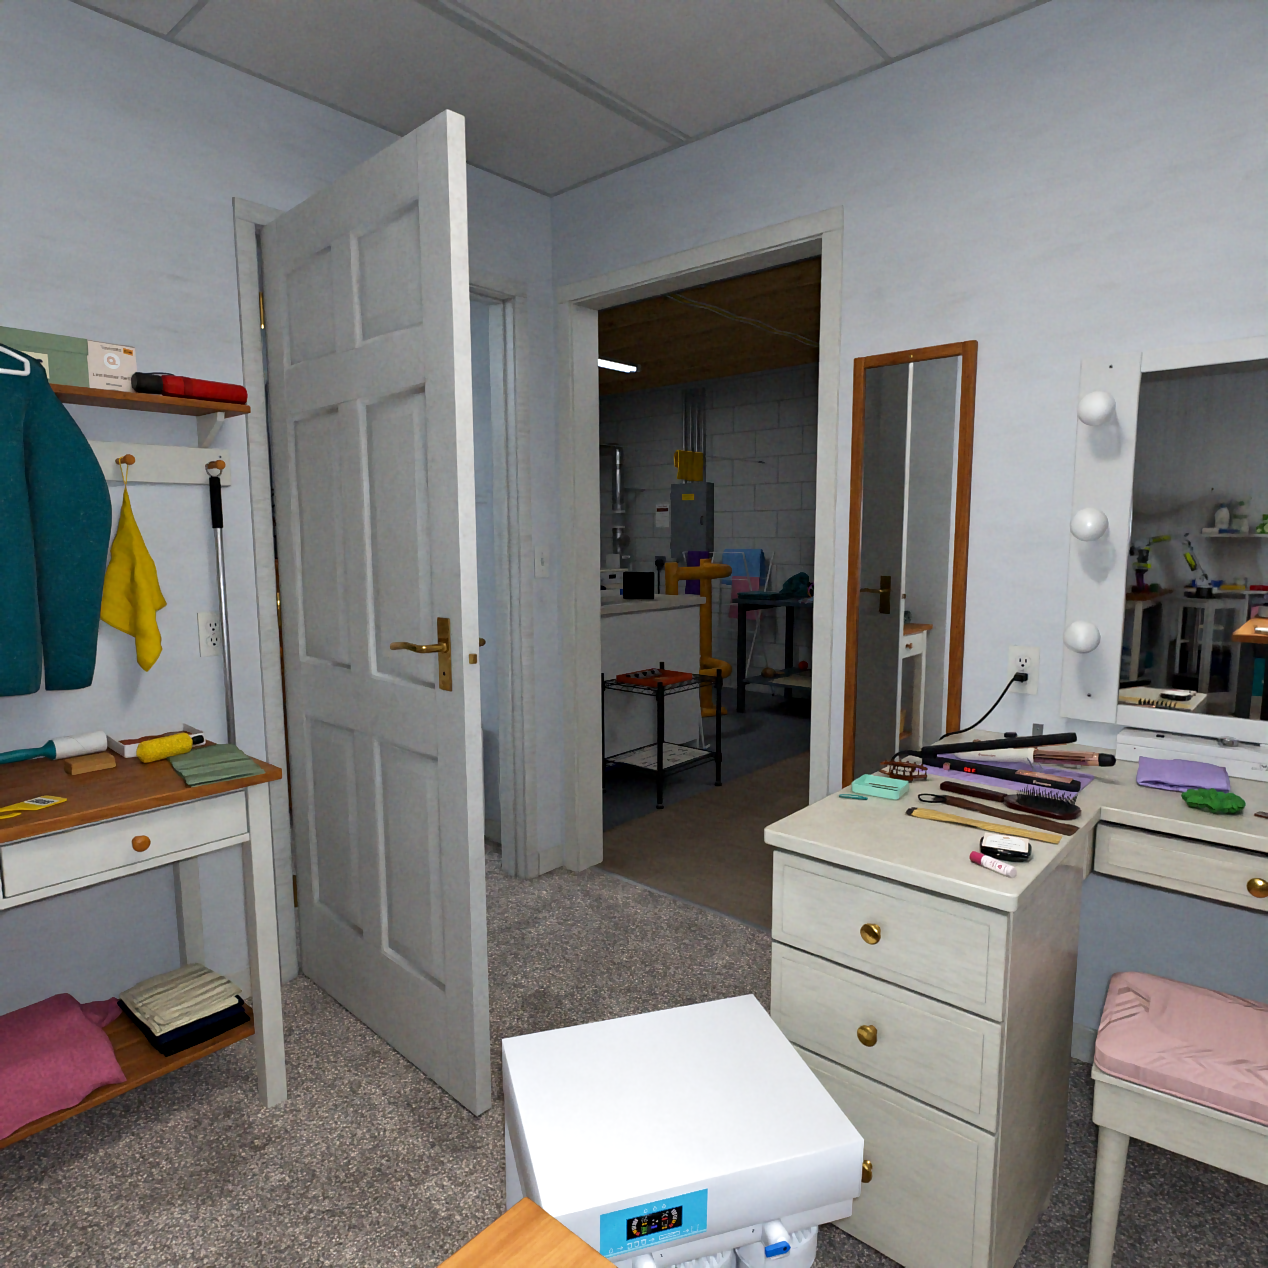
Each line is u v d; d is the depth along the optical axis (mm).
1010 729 2009
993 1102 1176
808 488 6071
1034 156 1856
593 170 2643
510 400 2810
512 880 3004
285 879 2302
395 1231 1492
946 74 1962
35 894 1459
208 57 2001
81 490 1674
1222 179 1641
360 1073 1931
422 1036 1909
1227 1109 1181
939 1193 1242
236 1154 1680
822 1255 1438
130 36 1878
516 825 3008
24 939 1861
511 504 2858
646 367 6047
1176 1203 1545
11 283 1751
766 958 2443
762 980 2323
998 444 1965
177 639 2054
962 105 1945
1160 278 1723
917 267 2050
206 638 2101
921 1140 1253
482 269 2657
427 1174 1625
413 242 1653
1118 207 1760
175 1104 1829
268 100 2116
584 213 2753
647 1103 1165
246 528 2160
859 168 2123
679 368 5852
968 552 2035
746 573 6388
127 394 1797
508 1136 1286
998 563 1991
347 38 1933
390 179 1676
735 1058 1259
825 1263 1422
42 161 1774
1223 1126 1189
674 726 4489
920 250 2041
